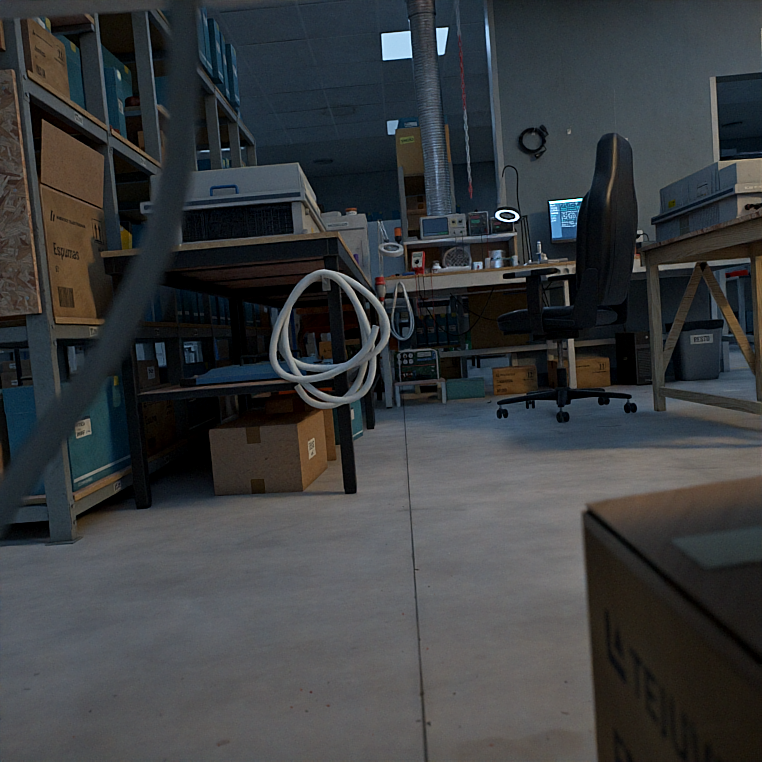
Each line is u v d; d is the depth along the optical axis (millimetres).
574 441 2751
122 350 226
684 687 346
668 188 3191
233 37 5675
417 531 1685
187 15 218
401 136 5378
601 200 3149
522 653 1018
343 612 1225
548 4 5037
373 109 7777
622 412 3462
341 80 6825
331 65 6421
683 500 478
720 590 330
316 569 1467
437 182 5144
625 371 4878
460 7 5481
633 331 5003
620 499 504
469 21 5747
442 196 5153
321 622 1189
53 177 1932
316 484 2332
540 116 5092
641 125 5074
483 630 1106
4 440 1927
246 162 9568
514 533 1605
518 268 4441
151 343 3908
